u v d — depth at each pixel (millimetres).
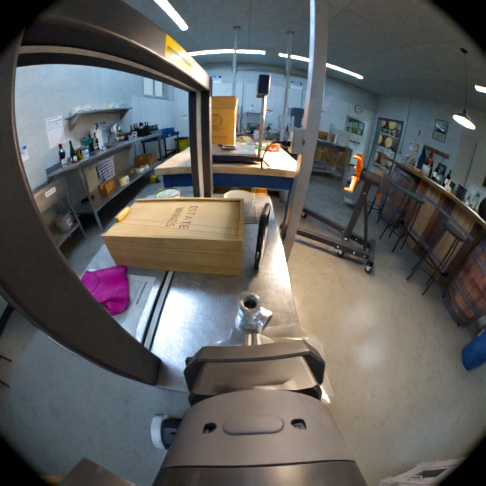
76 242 1585
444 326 850
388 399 569
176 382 224
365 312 1120
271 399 57
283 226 1069
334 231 1966
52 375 497
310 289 1309
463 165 1493
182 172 825
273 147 1180
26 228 51
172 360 254
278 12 986
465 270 813
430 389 482
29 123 610
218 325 318
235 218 431
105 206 2291
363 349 891
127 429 451
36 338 632
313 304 1201
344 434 474
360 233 1977
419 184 1549
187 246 365
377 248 1755
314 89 490
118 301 321
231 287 392
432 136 2166
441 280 1200
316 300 1228
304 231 1661
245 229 568
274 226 590
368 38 960
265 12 1026
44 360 544
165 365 245
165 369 239
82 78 1030
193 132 556
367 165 5378
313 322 1086
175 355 263
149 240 356
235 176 882
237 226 404
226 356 123
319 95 505
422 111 2163
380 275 1420
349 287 1319
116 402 561
